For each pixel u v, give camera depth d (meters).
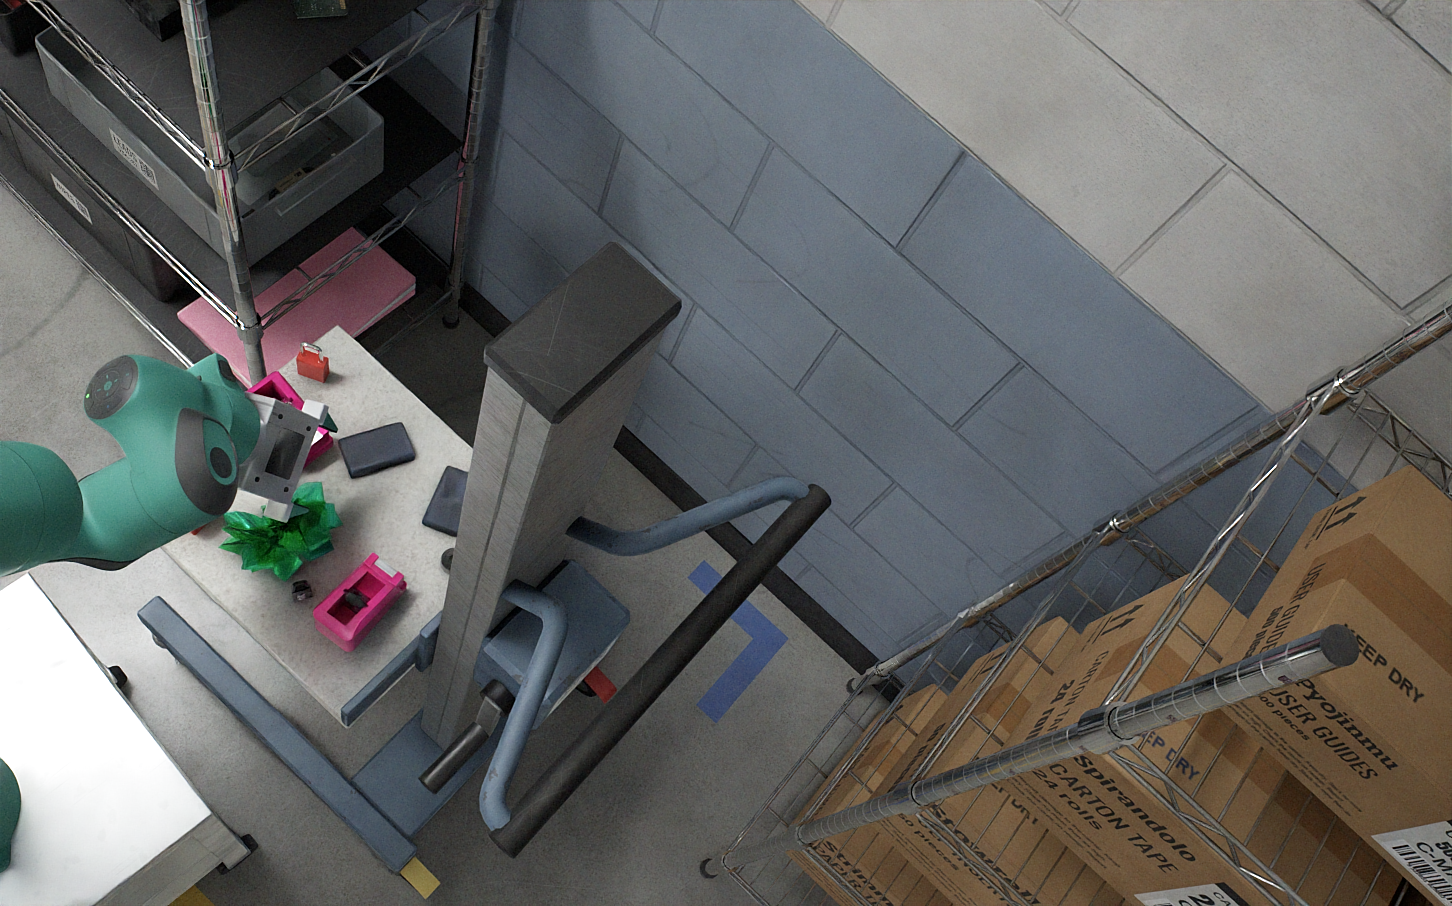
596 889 2.129
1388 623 0.934
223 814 2.030
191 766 2.045
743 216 1.678
